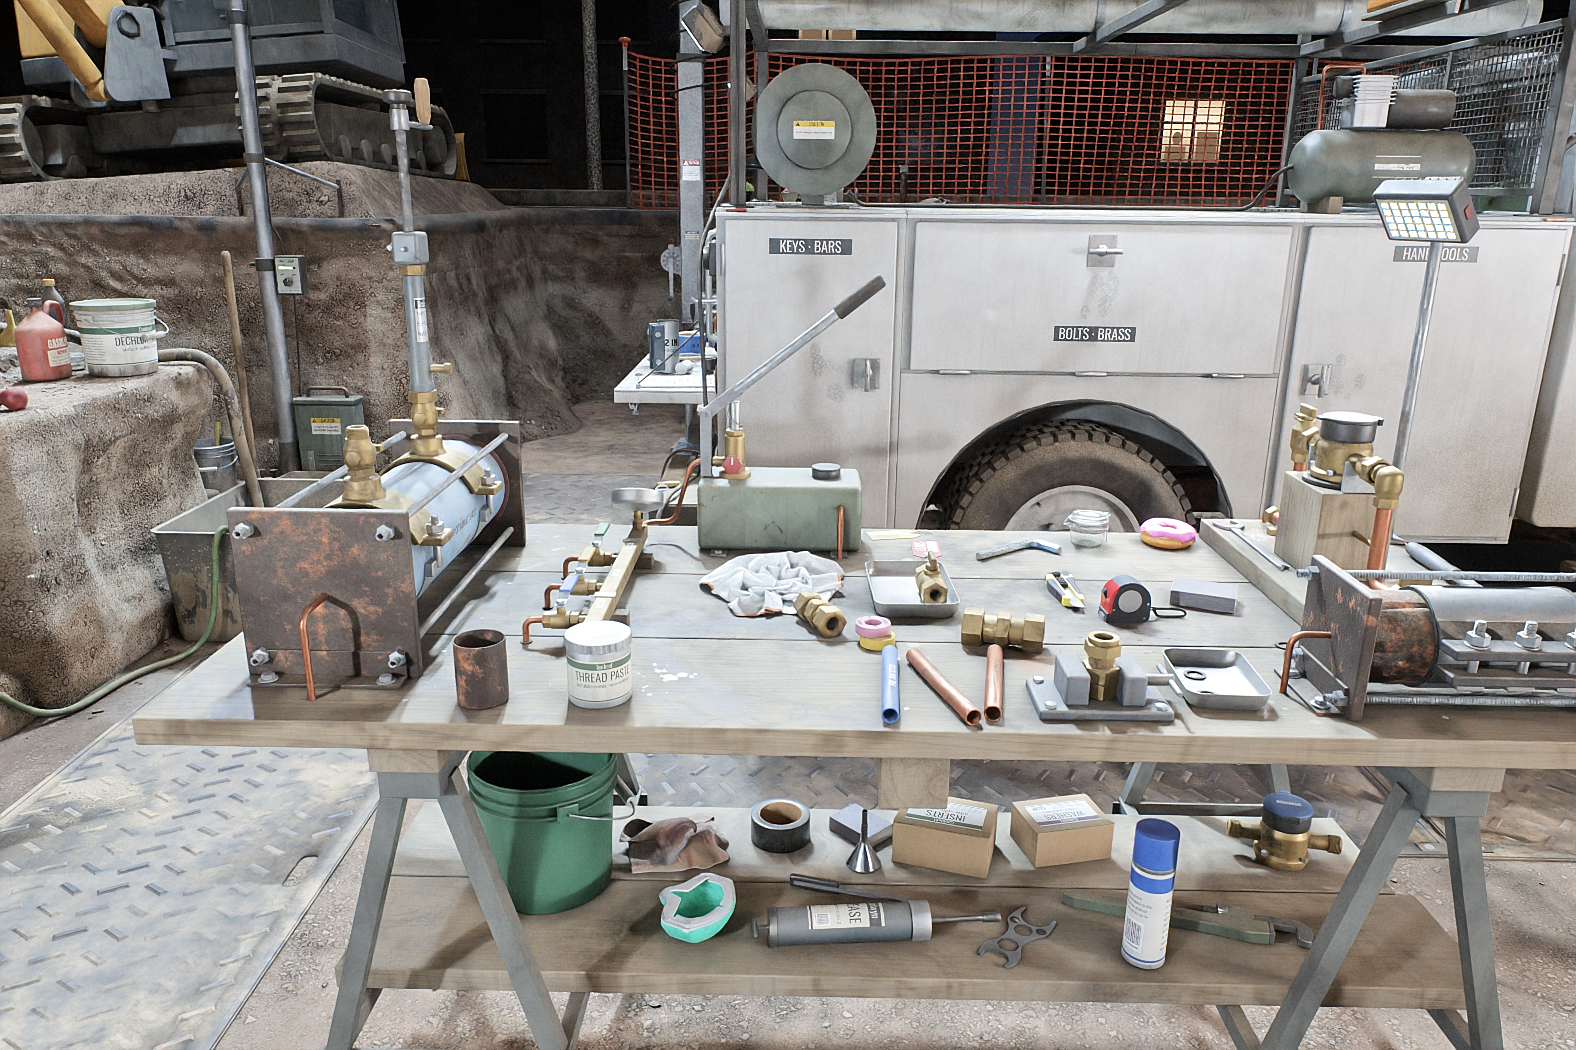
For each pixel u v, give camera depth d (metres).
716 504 2.006
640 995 2.151
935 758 1.380
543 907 1.828
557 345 8.228
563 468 6.199
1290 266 3.218
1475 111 3.571
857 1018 2.098
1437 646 1.396
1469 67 3.603
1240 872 1.972
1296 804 1.979
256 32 6.205
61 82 6.334
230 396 4.131
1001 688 1.455
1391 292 3.214
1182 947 1.773
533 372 7.662
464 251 6.813
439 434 1.867
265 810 2.765
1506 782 2.965
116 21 5.844
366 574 1.459
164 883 2.472
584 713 1.406
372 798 2.825
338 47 6.242
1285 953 1.762
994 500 3.444
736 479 2.036
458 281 6.662
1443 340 3.251
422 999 2.134
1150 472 3.419
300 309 5.732
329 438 5.641
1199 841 2.064
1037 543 2.076
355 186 5.786
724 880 1.830
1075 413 3.713
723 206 3.223
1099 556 2.039
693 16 3.078
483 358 6.732
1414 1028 2.088
